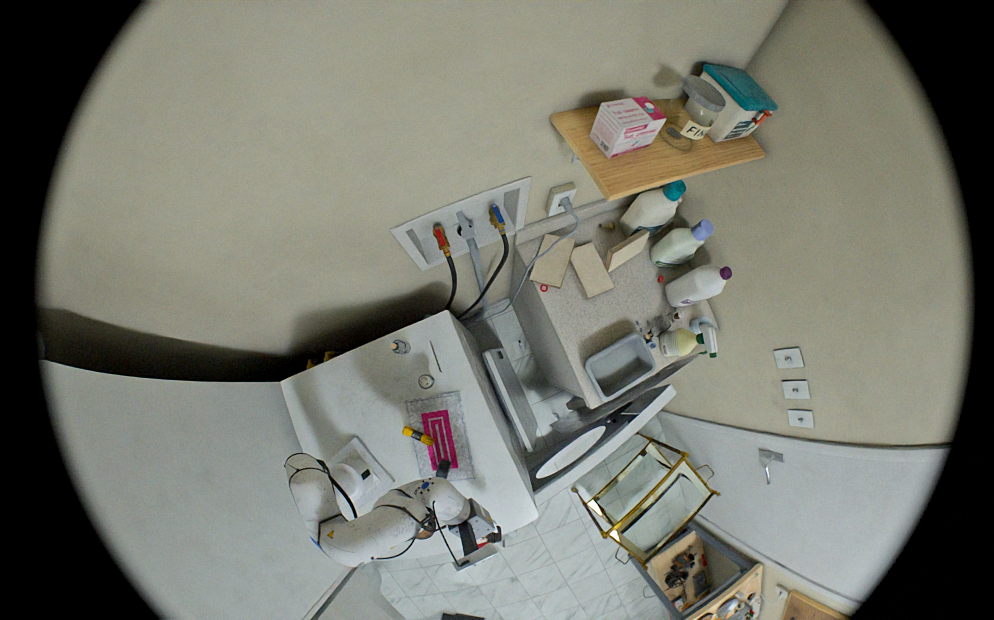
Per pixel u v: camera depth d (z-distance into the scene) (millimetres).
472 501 538
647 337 863
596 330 897
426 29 218
